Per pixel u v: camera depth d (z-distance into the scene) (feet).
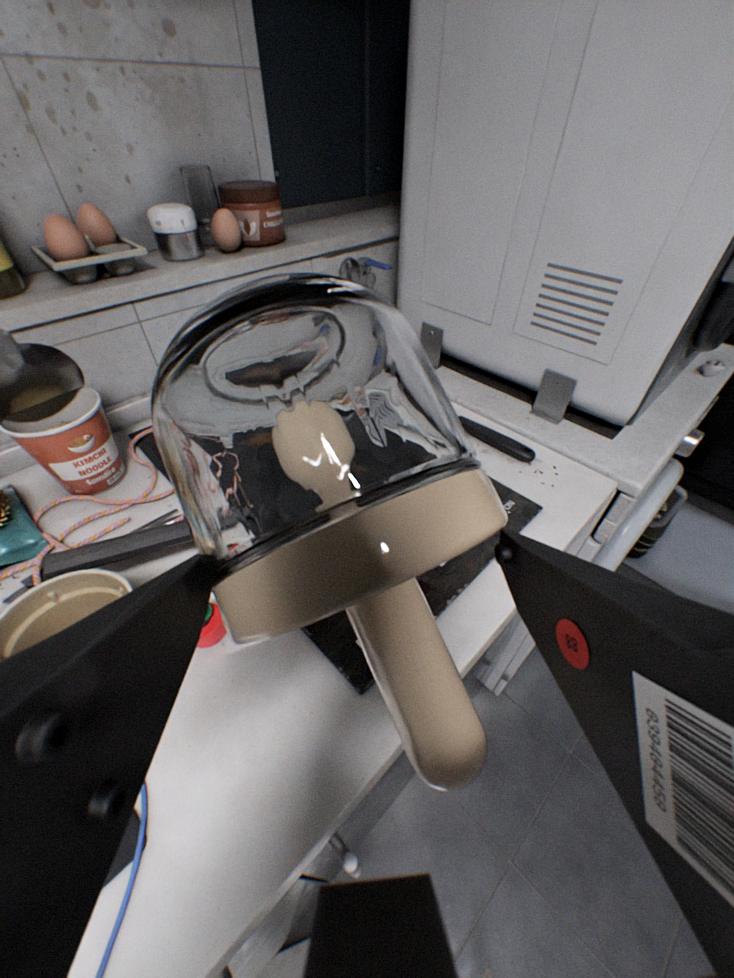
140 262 1.866
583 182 1.525
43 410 1.536
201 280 1.850
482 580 1.325
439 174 1.900
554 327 1.868
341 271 2.396
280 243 2.124
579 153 1.491
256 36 1.877
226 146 1.998
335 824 0.905
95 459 1.502
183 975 0.726
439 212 1.993
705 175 1.294
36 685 0.182
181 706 1.046
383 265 2.226
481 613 1.240
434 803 3.165
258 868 0.827
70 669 0.197
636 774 0.223
